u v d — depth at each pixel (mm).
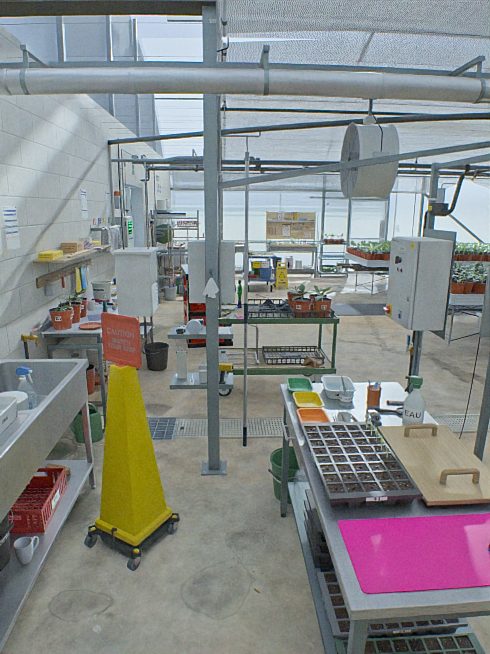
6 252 2969
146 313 2909
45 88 2114
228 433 3716
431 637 1592
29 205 3323
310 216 12335
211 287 2789
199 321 3208
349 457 1666
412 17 2238
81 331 3564
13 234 3065
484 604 1095
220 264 2852
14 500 1762
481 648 1540
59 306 3760
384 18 2260
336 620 1672
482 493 1471
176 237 12405
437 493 1475
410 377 1992
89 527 2447
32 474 1940
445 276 1940
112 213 5814
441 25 2327
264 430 3980
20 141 3152
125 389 2212
